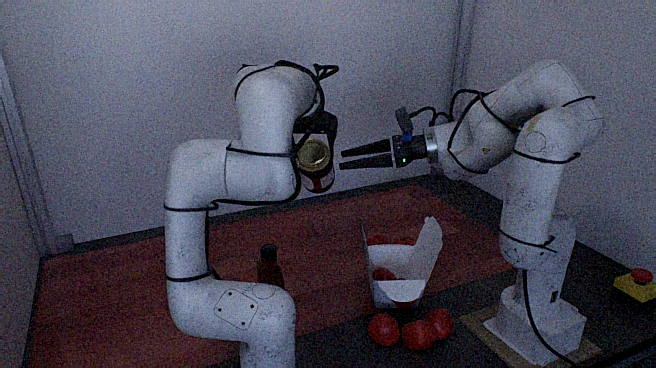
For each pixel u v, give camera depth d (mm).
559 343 868
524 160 718
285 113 558
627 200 1161
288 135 569
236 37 1262
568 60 1241
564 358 856
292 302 634
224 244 1283
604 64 1155
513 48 1398
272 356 625
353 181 1615
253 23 1267
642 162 1112
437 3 1490
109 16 1118
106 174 1252
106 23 1121
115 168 1256
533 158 705
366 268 1179
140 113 1230
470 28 1532
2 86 1055
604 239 1235
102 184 1258
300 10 1309
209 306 614
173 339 948
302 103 632
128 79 1187
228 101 1319
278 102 552
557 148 687
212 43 1241
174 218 594
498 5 1423
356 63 1447
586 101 746
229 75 1292
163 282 1124
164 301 1058
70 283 1120
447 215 1444
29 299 1034
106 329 975
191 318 614
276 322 609
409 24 1475
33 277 1109
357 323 994
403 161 941
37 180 1152
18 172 1125
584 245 1289
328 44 1383
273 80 558
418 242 1089
